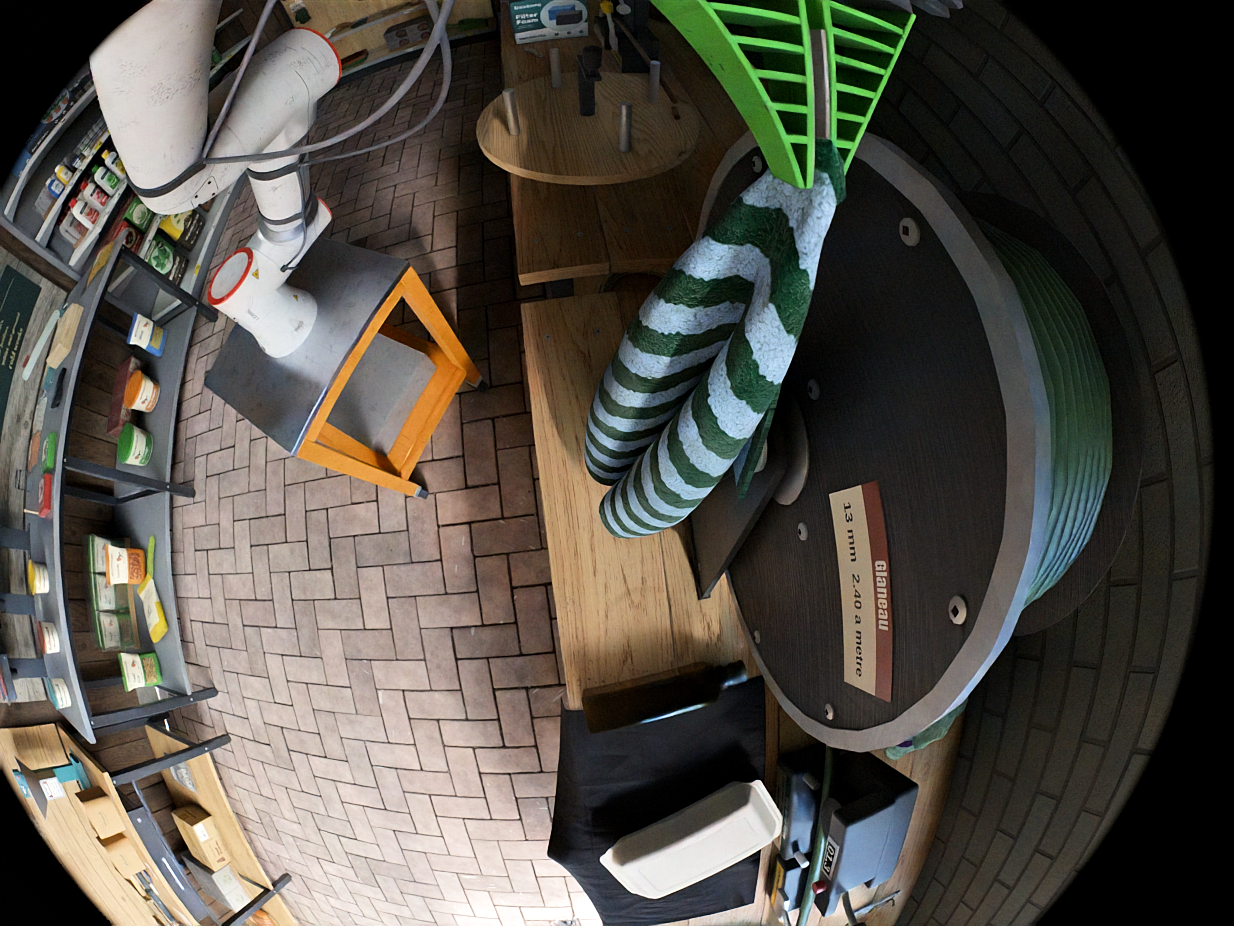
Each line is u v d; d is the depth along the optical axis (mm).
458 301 1464
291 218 486
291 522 1366
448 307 1461
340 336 706
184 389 1508
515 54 714
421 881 1107
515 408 1386
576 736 477
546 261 582
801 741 458
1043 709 243
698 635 493
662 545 513
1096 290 86
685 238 580
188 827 788
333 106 1844
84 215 557
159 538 1181
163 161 118
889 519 161
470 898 1089
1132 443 78
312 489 1381
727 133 625
